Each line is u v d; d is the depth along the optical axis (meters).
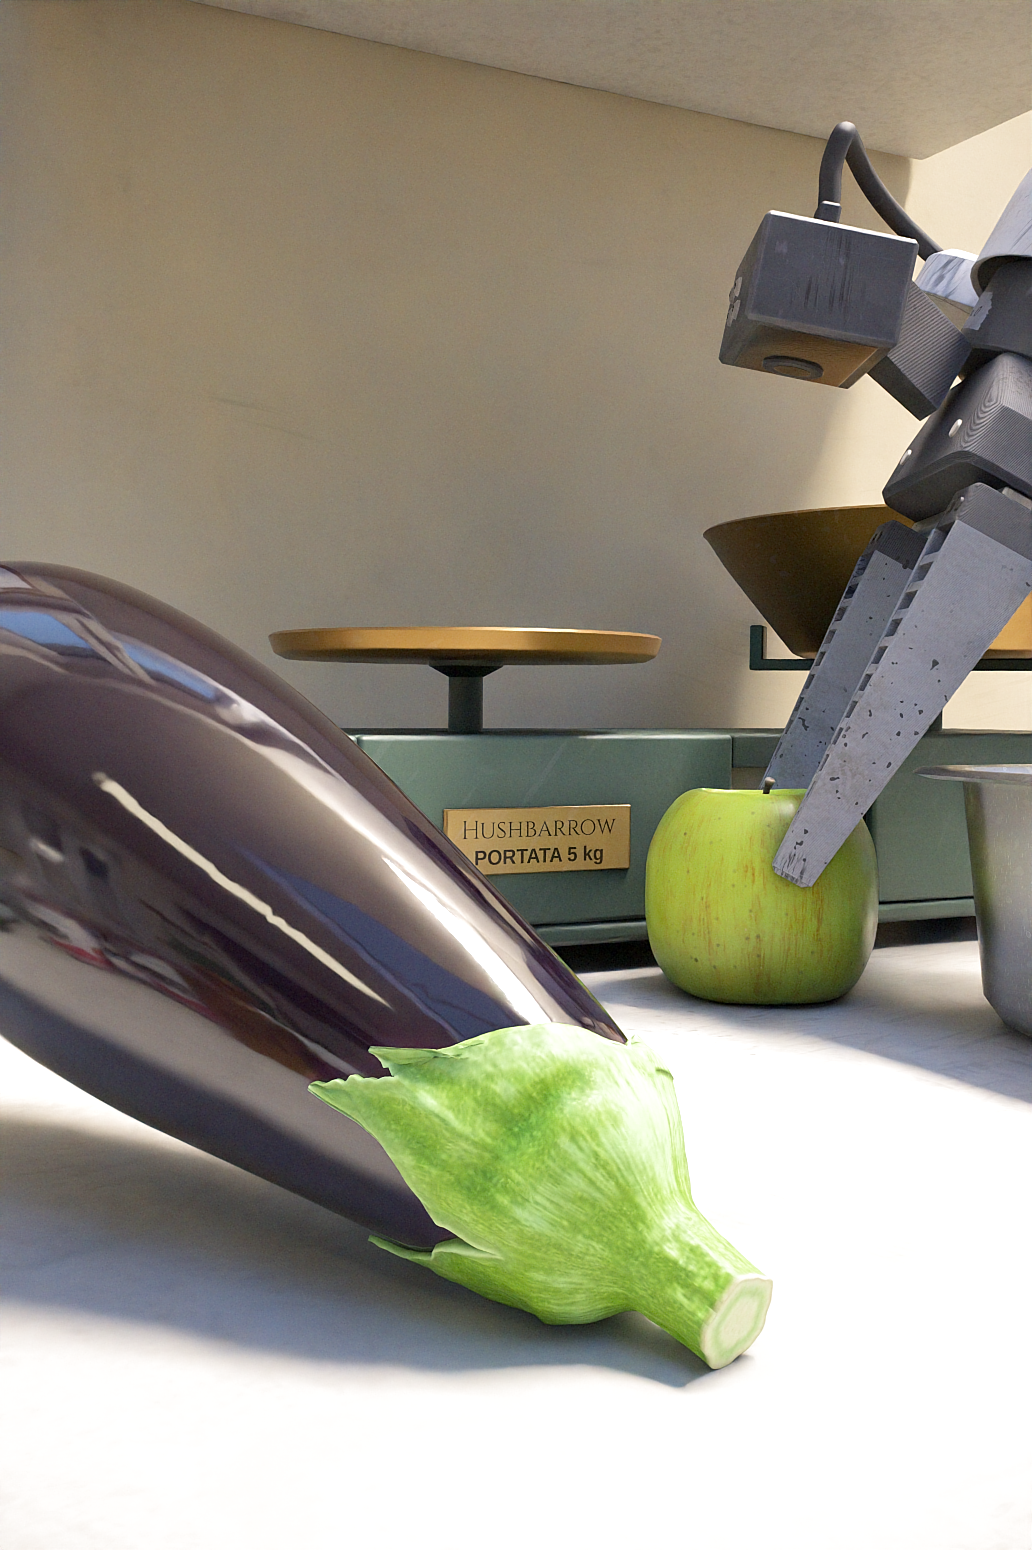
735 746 0.540
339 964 0.226
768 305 0.442
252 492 0.648
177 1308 0.231
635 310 0.729
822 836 0.441
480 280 0.692
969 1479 0.182
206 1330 0.223
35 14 0.600
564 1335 0.222
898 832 0.575
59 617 0.273
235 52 0.637
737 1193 0.288
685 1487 0.180
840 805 0.439
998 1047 0.412
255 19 0.640
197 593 0.639
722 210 0.748
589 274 0.717
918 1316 0.230
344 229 0.662
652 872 0.477
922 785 0.579
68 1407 0.198
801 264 0.441
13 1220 0.269
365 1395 0.203
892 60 0.673
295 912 0.231
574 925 0.514
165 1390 0.204
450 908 0.236
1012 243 0.455
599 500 0.724
